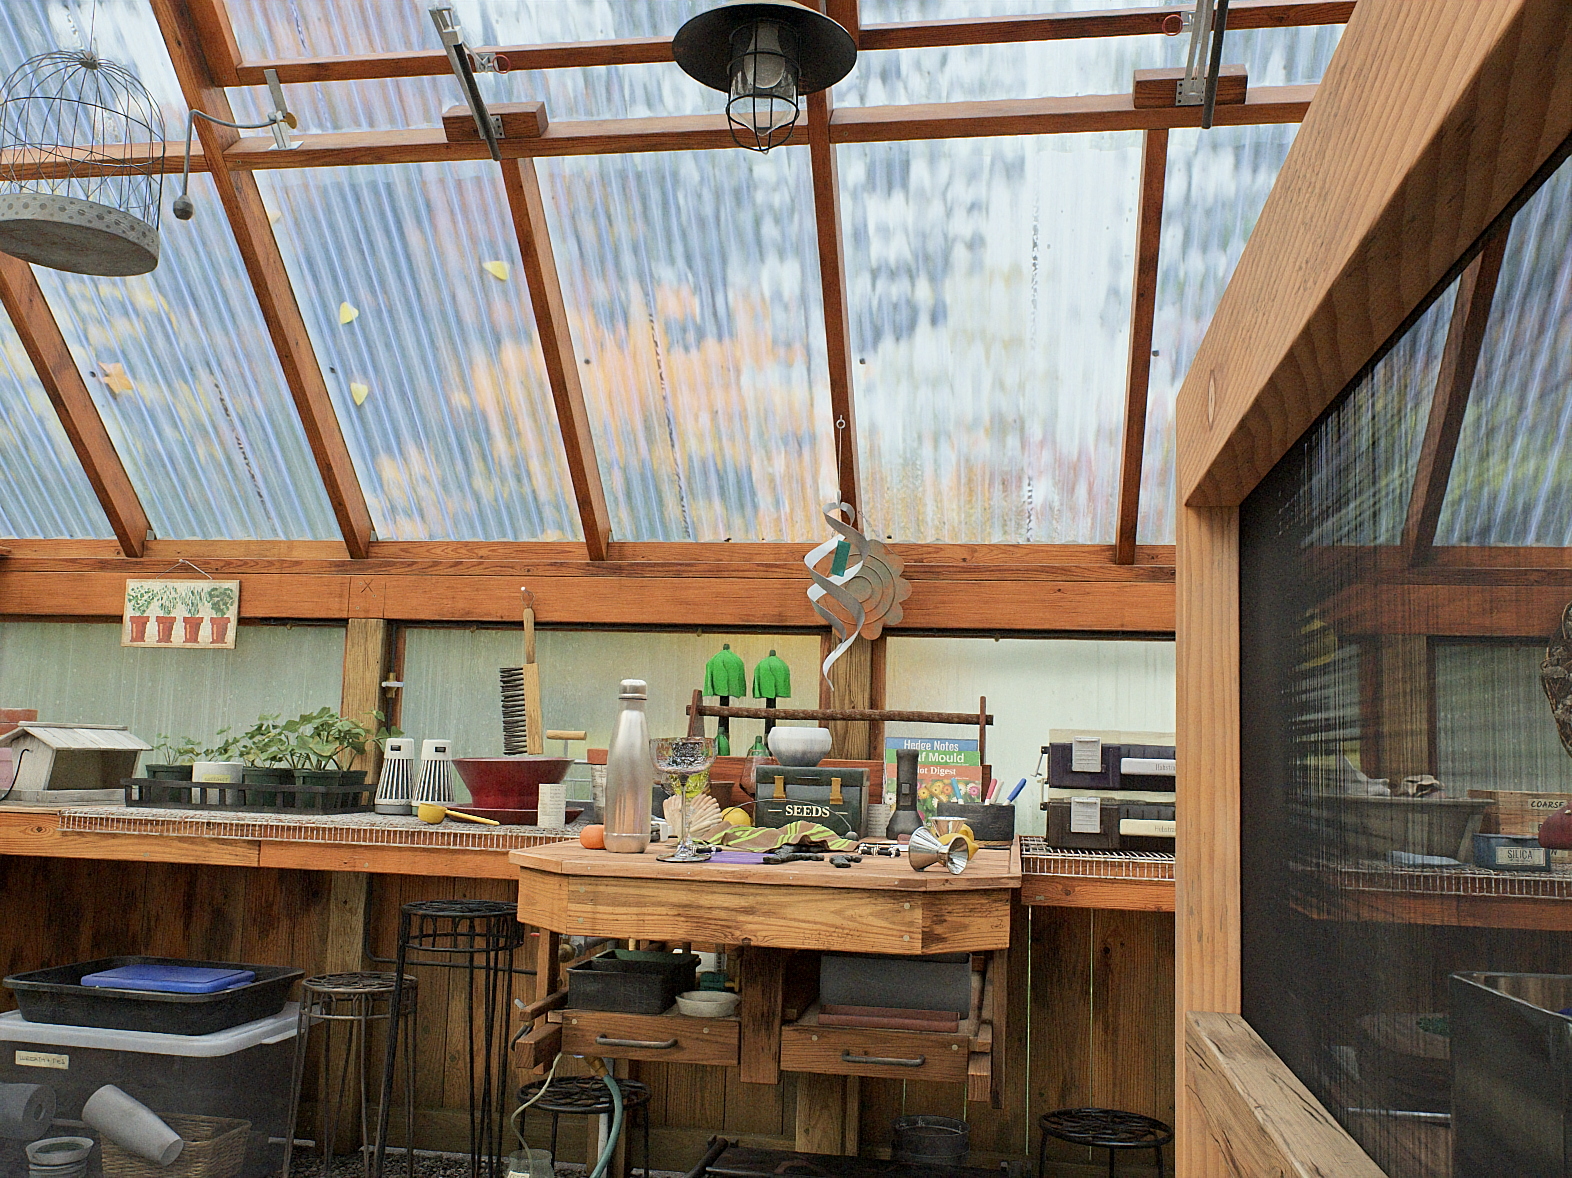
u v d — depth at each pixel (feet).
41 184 9.634
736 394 9.869
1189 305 8.969
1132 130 8.341
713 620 10.417
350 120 9.014
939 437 9.887
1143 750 8.540
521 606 10.690
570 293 9.581
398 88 8.787
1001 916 6.259
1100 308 9.043
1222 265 8.742
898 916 5.999
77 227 7.397
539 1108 9.157
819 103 8.163
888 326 9.380
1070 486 9.991
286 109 8.826
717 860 6.356
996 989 6.541
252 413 10.623
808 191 8.871
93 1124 9.312
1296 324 1.869
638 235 9.222
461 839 8.836
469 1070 10.653
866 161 8.645
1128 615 9.900
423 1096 10.692
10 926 11.450
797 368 9.691
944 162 8.580
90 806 9.829
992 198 8.688
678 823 7.919
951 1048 6.470
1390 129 1.411
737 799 9.562
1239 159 8.314
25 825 9.372
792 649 10.519
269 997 9.884
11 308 9.919
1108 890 8.125
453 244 9.465
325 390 10.296
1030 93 8.251
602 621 10.568
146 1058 10.584
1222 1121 2.428
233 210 9.165
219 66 8.722
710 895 6.149
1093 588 9.964
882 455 10.002
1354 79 1.565
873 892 6.029
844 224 8.961
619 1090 8.731
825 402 9.838
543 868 6.373
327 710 10.366
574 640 10.823
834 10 7.978
